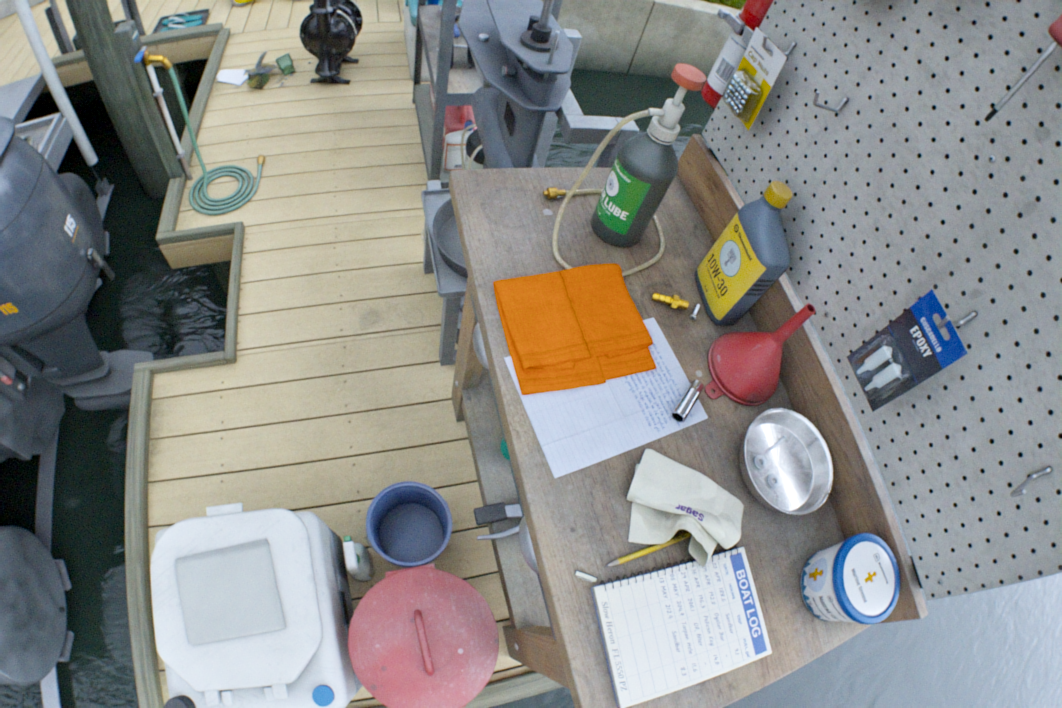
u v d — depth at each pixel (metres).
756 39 0.594
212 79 2.029
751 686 0.506
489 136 1.071
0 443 1.315
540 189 0.818
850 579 0.508
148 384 1.314
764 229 0.625
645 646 0.503
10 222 0.861
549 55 0.788
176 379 1.381
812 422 0.674
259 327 1.527
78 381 1.613
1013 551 0.376
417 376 1.566
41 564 1.440
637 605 0.525
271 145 1.920
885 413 0.546
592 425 0.632
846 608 0.490
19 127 1.669
